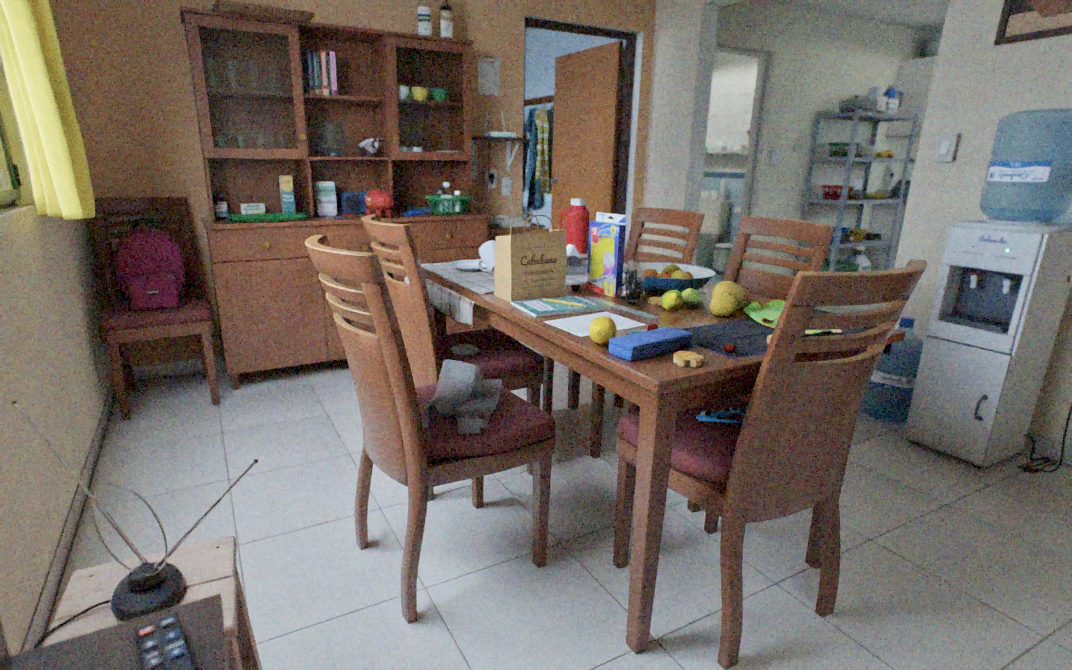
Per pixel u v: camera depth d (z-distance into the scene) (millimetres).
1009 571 1791
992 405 2304
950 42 2618
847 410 1339
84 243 2782
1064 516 2081
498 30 3654
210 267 3239
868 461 2437
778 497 1357
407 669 1411
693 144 4041
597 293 1945
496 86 3735
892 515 2063
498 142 3848
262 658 1436
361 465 1791
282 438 2569
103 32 2772
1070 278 2271
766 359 1207
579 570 1765
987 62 2511
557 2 3787
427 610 1598
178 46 2917
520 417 1637
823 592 1575
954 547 1896
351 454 2440
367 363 1418
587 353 1373
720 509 1378
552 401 3010
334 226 3080
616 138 4448
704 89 3963
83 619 979
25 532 1484
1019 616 1614
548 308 1704
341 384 3195
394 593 1660
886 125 5684
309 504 2081
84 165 1955
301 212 3377
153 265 2699
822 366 1209
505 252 1824
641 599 1410
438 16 3464
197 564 1113
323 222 3035
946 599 1668
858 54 5241
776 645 1497
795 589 1695
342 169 3422
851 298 1129
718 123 6715
